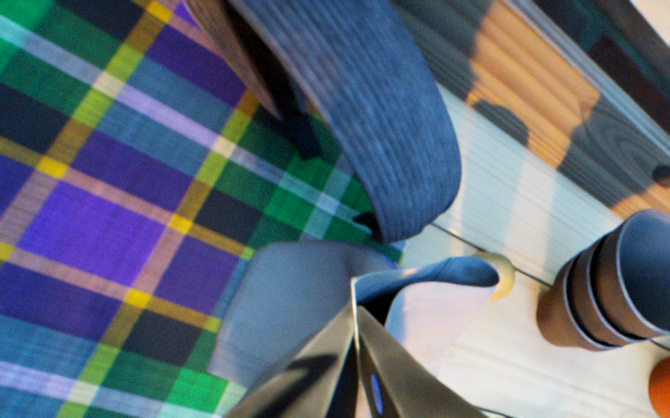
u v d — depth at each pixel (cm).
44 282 20.8
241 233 25.5
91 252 21.8
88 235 21.7
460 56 30.8
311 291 26.8
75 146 21.6
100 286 21.9
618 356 44.2
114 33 22.6
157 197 23.4
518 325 37.1
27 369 20.3
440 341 20.9
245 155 25.8
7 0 20.4
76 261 21.4
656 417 47.4
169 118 23.8
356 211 29.4
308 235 27.6
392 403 7.5
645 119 34.1
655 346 47.8
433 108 20.3
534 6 27.9
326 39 16.8
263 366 25.7
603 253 26.3
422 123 20.0
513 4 26.9
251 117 26.1
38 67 20.9
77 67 21.7
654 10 28.1
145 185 23.1
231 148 25.4
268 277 25.9
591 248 28.2
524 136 37.0
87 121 21.9
